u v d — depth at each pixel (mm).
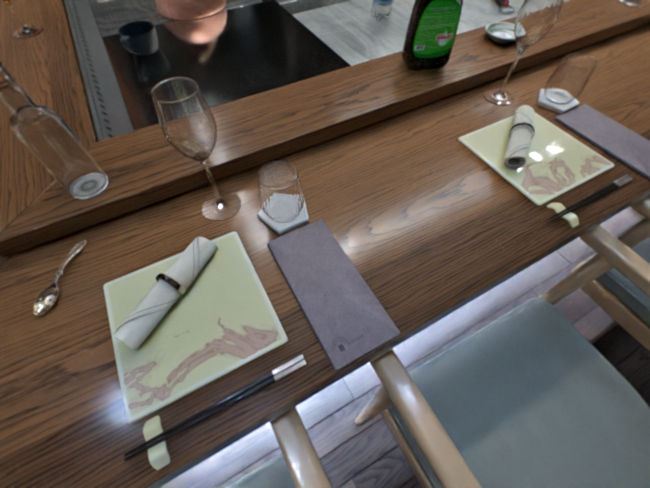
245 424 399
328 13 1195
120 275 518
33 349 453
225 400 405
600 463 630
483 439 654
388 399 544
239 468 998
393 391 502
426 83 746
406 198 607
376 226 571
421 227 569
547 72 854
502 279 532
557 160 645
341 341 450
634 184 624
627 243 776
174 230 568
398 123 735
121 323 431
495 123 713
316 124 662
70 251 536
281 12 1143
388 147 689
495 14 1182
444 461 448
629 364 1165
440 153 677
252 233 563
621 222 1526
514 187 621
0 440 391
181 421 402
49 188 565
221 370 424
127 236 561
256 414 406
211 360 431
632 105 769
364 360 454
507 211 588
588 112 744
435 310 482
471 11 1198
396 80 754
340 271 513
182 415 405
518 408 685
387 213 587
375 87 738
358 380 1140
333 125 665
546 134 691
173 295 455
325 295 490
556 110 750
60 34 894
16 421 403
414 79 755
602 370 728
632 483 612
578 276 734
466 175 640
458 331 1236
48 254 541
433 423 474
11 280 514
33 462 379
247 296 483
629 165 647
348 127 690
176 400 415
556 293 805
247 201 605
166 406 411
